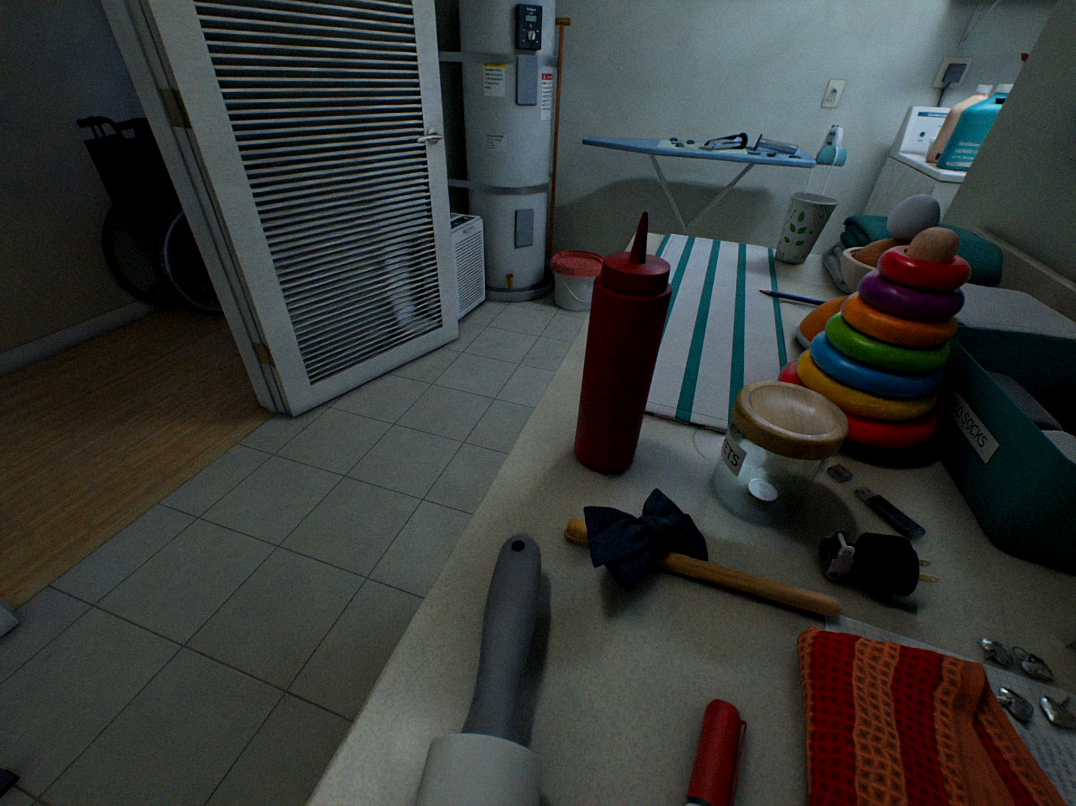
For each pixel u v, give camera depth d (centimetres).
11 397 188.7
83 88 206.8
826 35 217.2
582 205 294.4
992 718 24.1
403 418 187.0
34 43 189.4
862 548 31.0
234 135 133.5
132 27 115.5
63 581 125.1
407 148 178.3
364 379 203.7
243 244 145.8
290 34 136.6
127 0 113.1
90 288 224.9
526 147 241.0
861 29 212.5
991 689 24.7
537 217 266.9
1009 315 53.9
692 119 251.4
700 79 240.9
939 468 41.8
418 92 173.2
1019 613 30.6
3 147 187.4
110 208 225.7
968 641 28.9
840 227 256.8
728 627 29.1
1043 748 24.4
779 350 58.0
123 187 207.1
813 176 248.1
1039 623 30.1
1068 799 22.7
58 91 199.3
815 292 74.9
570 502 36.9
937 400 41.2
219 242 147.0
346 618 119.6
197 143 127.6
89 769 92.9
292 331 169.3
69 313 219.2
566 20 225.5
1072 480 29.7
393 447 172.8
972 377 39.7
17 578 125.3
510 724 21.4
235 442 171.3
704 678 26.6
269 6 129.5
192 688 105.3
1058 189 66.3
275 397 182.5
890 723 22.7
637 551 29.8
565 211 299.8
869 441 40.5
